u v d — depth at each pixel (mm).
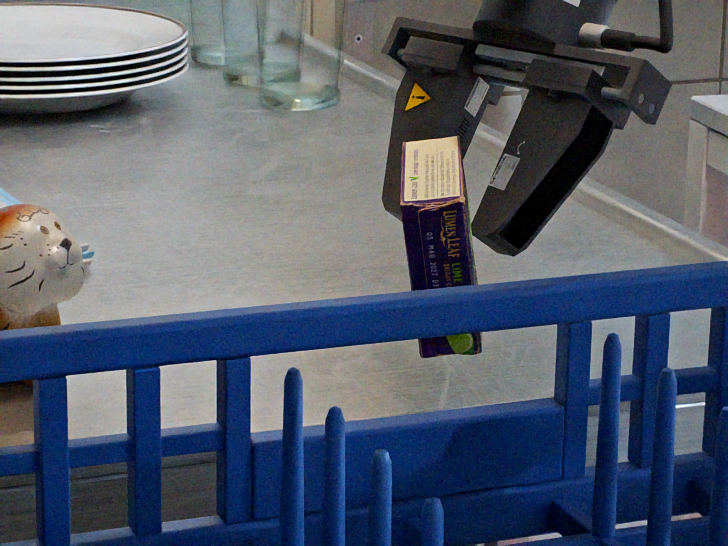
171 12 1768
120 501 915
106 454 752
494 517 814
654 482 740
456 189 918
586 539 784
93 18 1656
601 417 774
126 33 1620
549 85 965
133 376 748
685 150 1998
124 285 1132
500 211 962
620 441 998
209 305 1101
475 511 810
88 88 1493
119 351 741
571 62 972
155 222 1253
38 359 732
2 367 728
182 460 920
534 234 975
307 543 788
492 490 812
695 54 1975
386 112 1551
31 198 1301
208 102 1573
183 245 1207
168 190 1325
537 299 795
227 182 1346
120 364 743
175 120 1514
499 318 792
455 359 1025
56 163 1387
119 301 1105
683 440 1010
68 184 1335
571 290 800
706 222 1487
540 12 979
